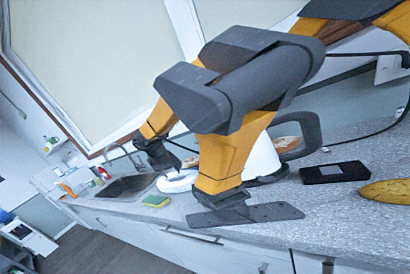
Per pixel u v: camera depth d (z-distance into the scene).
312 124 0.305
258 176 0.390
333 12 0.254
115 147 1.103
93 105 0.990
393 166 0.278
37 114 1.421
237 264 0.510
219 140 0.188
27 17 0.781
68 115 1.232
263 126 0.177
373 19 0.242
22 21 0.815
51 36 0.786
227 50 0.155
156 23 0.525
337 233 0.239
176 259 0.897
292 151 0.449
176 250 0.767
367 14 0.238
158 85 0.189
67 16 0.669
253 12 0.389
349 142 0.372
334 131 0.430
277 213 0.307
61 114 1.265
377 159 0.304
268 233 0.292
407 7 0.222
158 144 0.418
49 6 0.680
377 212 0.236
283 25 0.375
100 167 1.325
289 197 0.332
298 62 0.126
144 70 0.660
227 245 0.454
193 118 0.181
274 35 0.134
